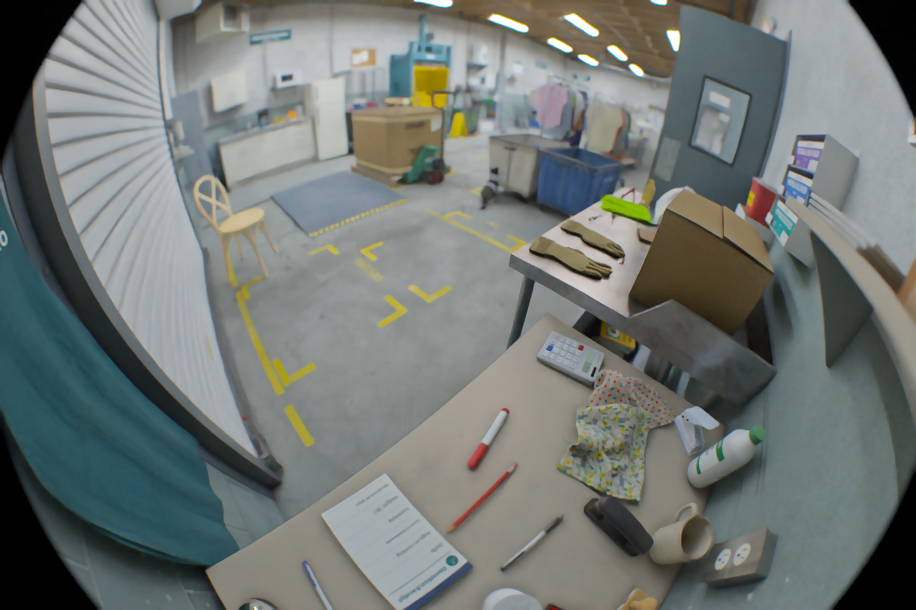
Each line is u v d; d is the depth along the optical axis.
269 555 0.275
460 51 5.898
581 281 0.728
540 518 0.385
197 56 2.163
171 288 0.859
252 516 0.582
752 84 0.715
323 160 4.743
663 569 0.273
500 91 7.567
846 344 0.168
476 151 5.335
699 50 0.834
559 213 3.199
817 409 0.193
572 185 2.661
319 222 2.689
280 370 1.396
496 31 6.161
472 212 3.019
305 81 3.953
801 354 0.301
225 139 3.195
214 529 0.311
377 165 3.570
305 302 1.830
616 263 0.814
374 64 4.696
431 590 0.280
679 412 0.533
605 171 2.567
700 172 1.213
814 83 0.270
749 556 0.134
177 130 1.929
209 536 0.275
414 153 3.459
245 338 1.530
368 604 0.251
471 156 4.972
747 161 0.960
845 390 0.142
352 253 2.311
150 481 0.222
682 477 0.411
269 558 0.270
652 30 3.264
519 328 0.978
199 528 0.265
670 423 0.514
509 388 0.592
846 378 0.148
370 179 3.775
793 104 0.480
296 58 3.534
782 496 0.171
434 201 3.200
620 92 8.352
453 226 2.746
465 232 2.667
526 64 7.719
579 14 3.972
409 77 4.776
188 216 1.859
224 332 1.514
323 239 2.474
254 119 3.669
